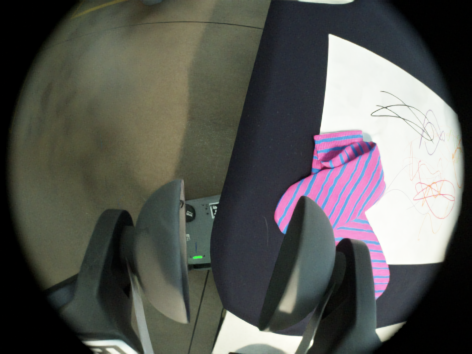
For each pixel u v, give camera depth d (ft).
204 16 3.422
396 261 0.705
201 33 3.410
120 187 3.445
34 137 3.789
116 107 3.504
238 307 0.765
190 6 3.462
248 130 0.783
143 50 3.504
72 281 0.948
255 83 0.785
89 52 3.666
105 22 3.677
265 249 0.765
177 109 3.392
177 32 3.454
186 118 3.373
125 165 3.447
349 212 0.725
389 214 0.721
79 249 3.525
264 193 0.772
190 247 2.778
